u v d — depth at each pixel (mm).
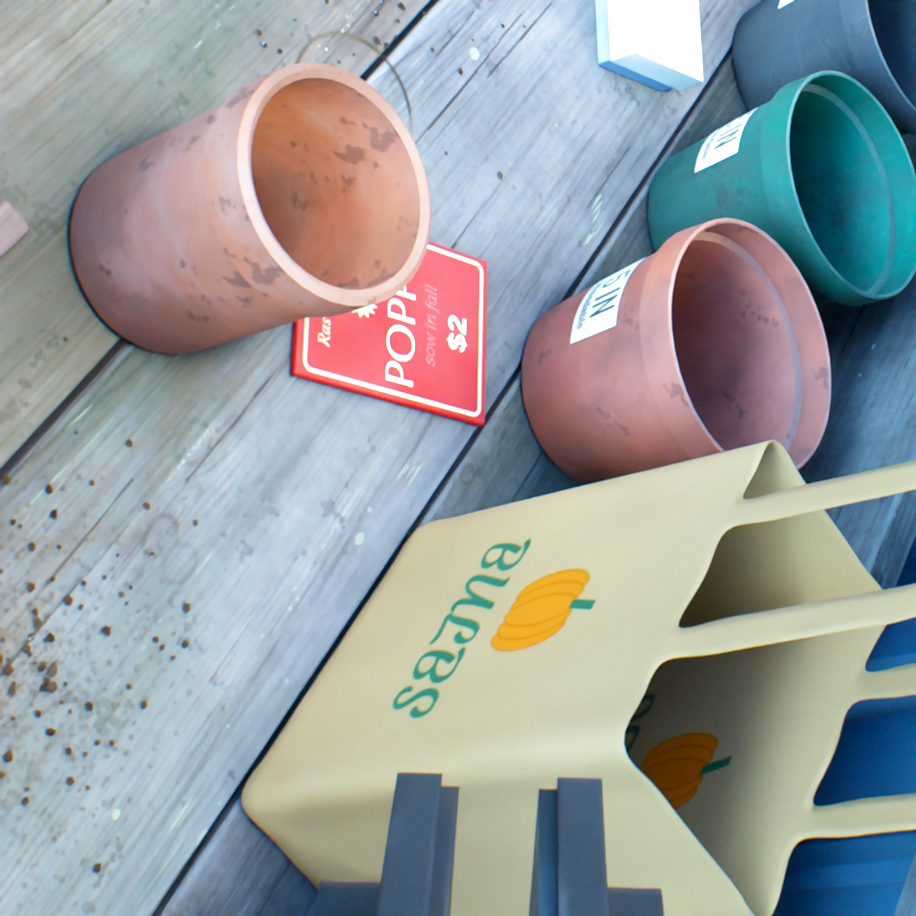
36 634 728
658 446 928
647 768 821
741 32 1201
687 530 763
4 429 740
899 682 780
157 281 758
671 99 1139
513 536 836
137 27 839
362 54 945
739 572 844
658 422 917
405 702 770
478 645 776
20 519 735
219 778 776
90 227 774
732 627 692
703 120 1161
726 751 802
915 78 1240
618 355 925
